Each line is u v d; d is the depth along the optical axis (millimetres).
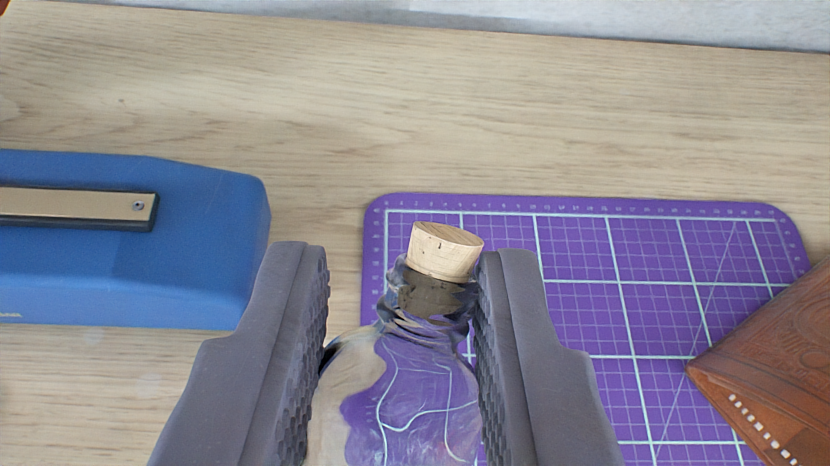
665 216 446
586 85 511
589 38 568
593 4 537
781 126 503
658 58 533
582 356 104
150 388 363
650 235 437
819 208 463
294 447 106
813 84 530
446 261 127
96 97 470
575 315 402
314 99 484
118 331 379
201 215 358
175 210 355
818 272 413
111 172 359
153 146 451
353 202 438
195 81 485
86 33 503
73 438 346
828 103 520
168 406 358
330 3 542
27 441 344
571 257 424
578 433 90
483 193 449
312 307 120
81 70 483
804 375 339
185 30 512
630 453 360
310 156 456
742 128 499
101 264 329
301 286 119
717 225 445
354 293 402
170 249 343
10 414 350
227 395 94
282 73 495
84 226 335
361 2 540
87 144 448
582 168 467
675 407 375
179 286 335
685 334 400
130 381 364
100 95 471
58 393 358
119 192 343
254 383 96
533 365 101
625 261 425
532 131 482
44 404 354
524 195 451
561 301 406
